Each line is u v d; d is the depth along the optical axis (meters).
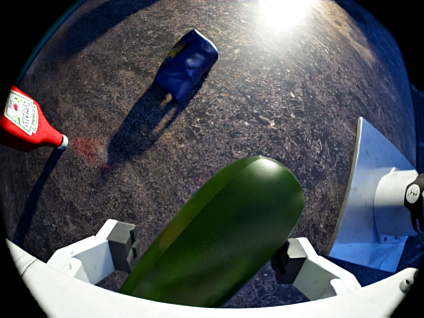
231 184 0.076
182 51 0.302
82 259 0.059
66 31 0.340
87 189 0.306
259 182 0.074
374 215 0.334
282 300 0.313
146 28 0.357
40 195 0.290
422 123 1.429
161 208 0.316
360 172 0.344
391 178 0.323
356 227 0.329
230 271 0.069
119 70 0.338
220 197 0.075
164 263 0.070
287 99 0.362
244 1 0.396
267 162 0.081
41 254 0.273
